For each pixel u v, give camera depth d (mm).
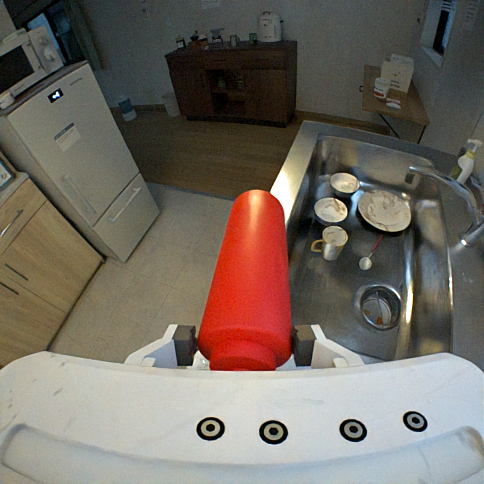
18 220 987
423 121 1078
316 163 903
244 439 57
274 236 183
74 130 990
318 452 52
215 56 1945
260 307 127
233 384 78
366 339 609
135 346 1323
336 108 2334
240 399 72
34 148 834
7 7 1980
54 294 1294
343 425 59
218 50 1884
